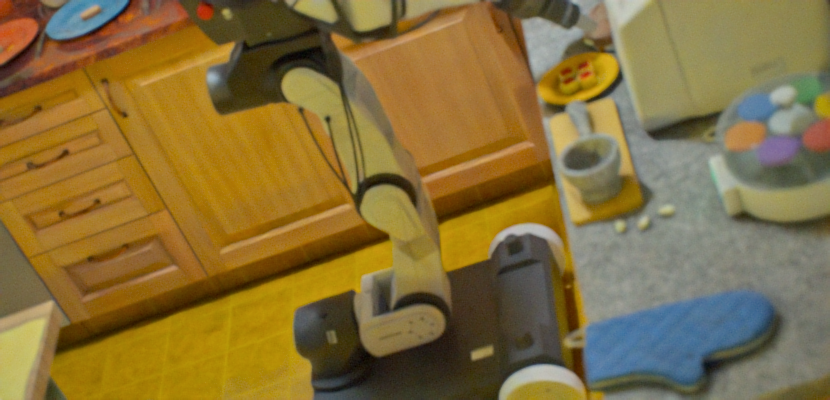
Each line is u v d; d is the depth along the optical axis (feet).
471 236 13.651
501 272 12.013
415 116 13.224
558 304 11.709
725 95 8.494
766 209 7.617
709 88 8.464
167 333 14.322
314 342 11.639
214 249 13.993
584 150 8.408
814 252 7.400
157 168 13.449
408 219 10.807
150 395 13.657
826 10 8.241
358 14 8.752
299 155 13.422
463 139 13.380
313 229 13.897
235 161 13.437
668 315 7.342
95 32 12.994
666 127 8.686
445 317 11.494
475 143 13.409
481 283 12.151
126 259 14.031
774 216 7.618
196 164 13.442
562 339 11.338
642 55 8.341
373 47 12.828
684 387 6.956
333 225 13.878
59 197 13.597
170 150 13.374
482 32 12.791
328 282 13.954
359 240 14.217
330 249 14.267
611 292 7.752
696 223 7.918
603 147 8.365
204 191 13.614
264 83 10.304
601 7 9.929
